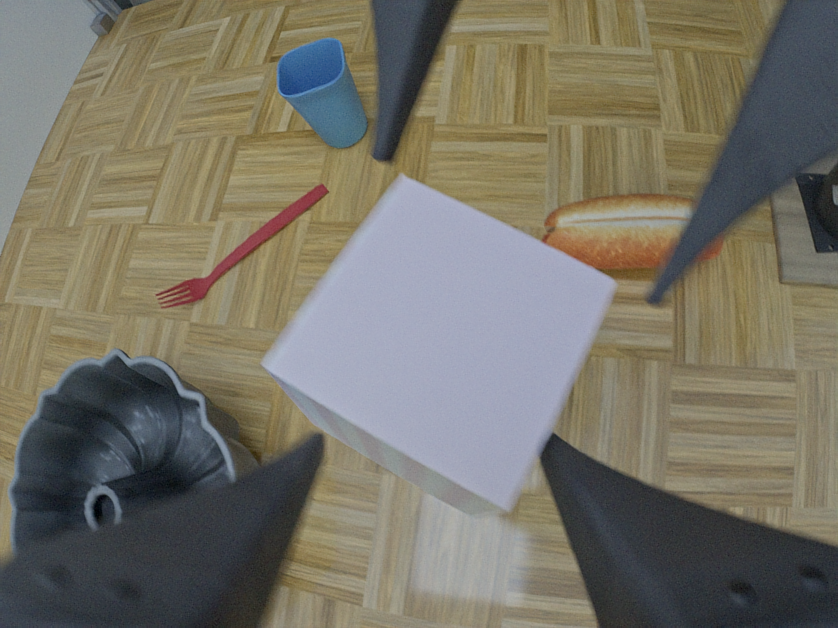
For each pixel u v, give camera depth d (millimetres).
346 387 109
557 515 364
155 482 388
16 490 374
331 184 498
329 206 491
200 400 351
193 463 430
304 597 386
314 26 582
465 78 503
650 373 379
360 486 405
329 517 402
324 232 483
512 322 116
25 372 532
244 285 487
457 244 124
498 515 374
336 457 416
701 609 52
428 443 105
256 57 588
